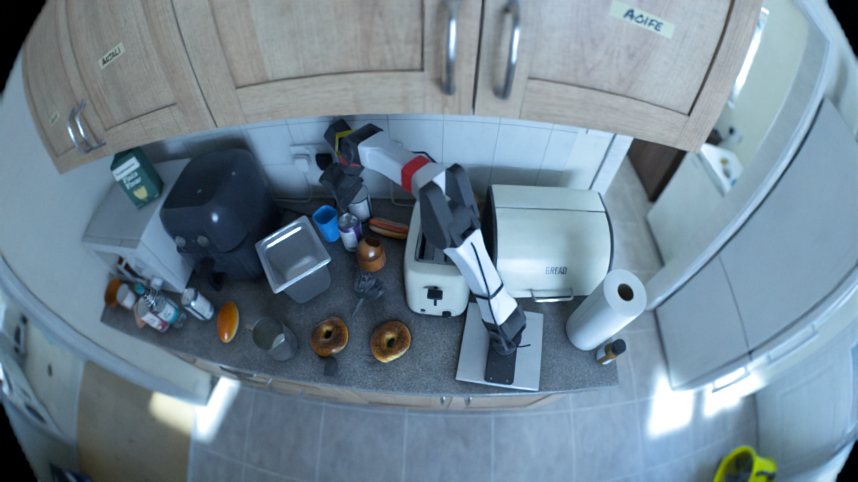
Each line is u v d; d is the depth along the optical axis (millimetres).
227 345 732
